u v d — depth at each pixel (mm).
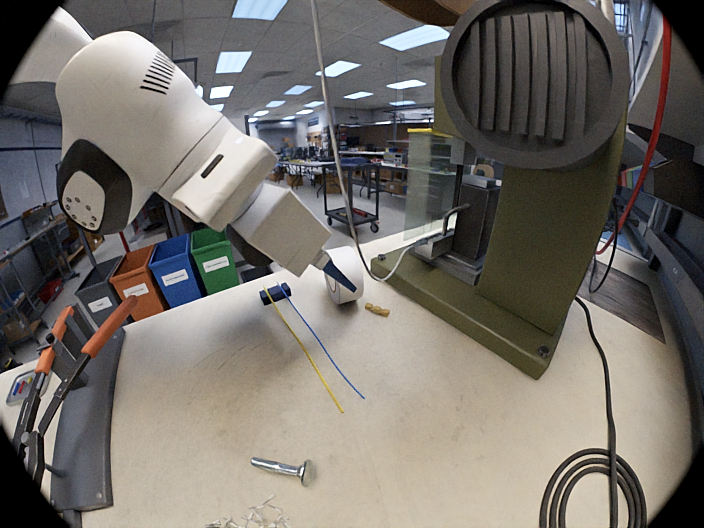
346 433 177
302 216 186
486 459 141
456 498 116
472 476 130
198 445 146
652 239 361
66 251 2014
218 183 120
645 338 202
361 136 7700
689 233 223
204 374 220
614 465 80
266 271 1994
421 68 4111
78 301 1495
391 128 6489
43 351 100
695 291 125
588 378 184
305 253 202
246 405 194
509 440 151
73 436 87
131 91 80
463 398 201
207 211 118
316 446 164
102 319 923
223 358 245
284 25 2174
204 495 107
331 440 170
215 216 121
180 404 179
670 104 129
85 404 126
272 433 171
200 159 133
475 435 163
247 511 104
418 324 304
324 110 10590
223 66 3173
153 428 146
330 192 5166
